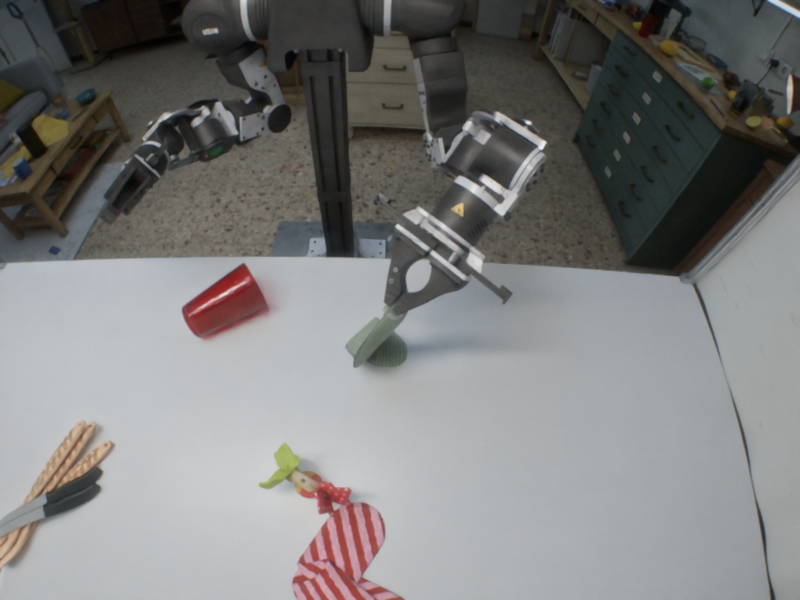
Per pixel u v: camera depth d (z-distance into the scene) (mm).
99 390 500
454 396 531
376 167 1974
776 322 440
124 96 2546
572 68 2602
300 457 478
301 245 1081
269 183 1892
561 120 2392
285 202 1819
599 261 1715
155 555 387
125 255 1631
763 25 1079
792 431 388
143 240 1681
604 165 1876
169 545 397
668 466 471
